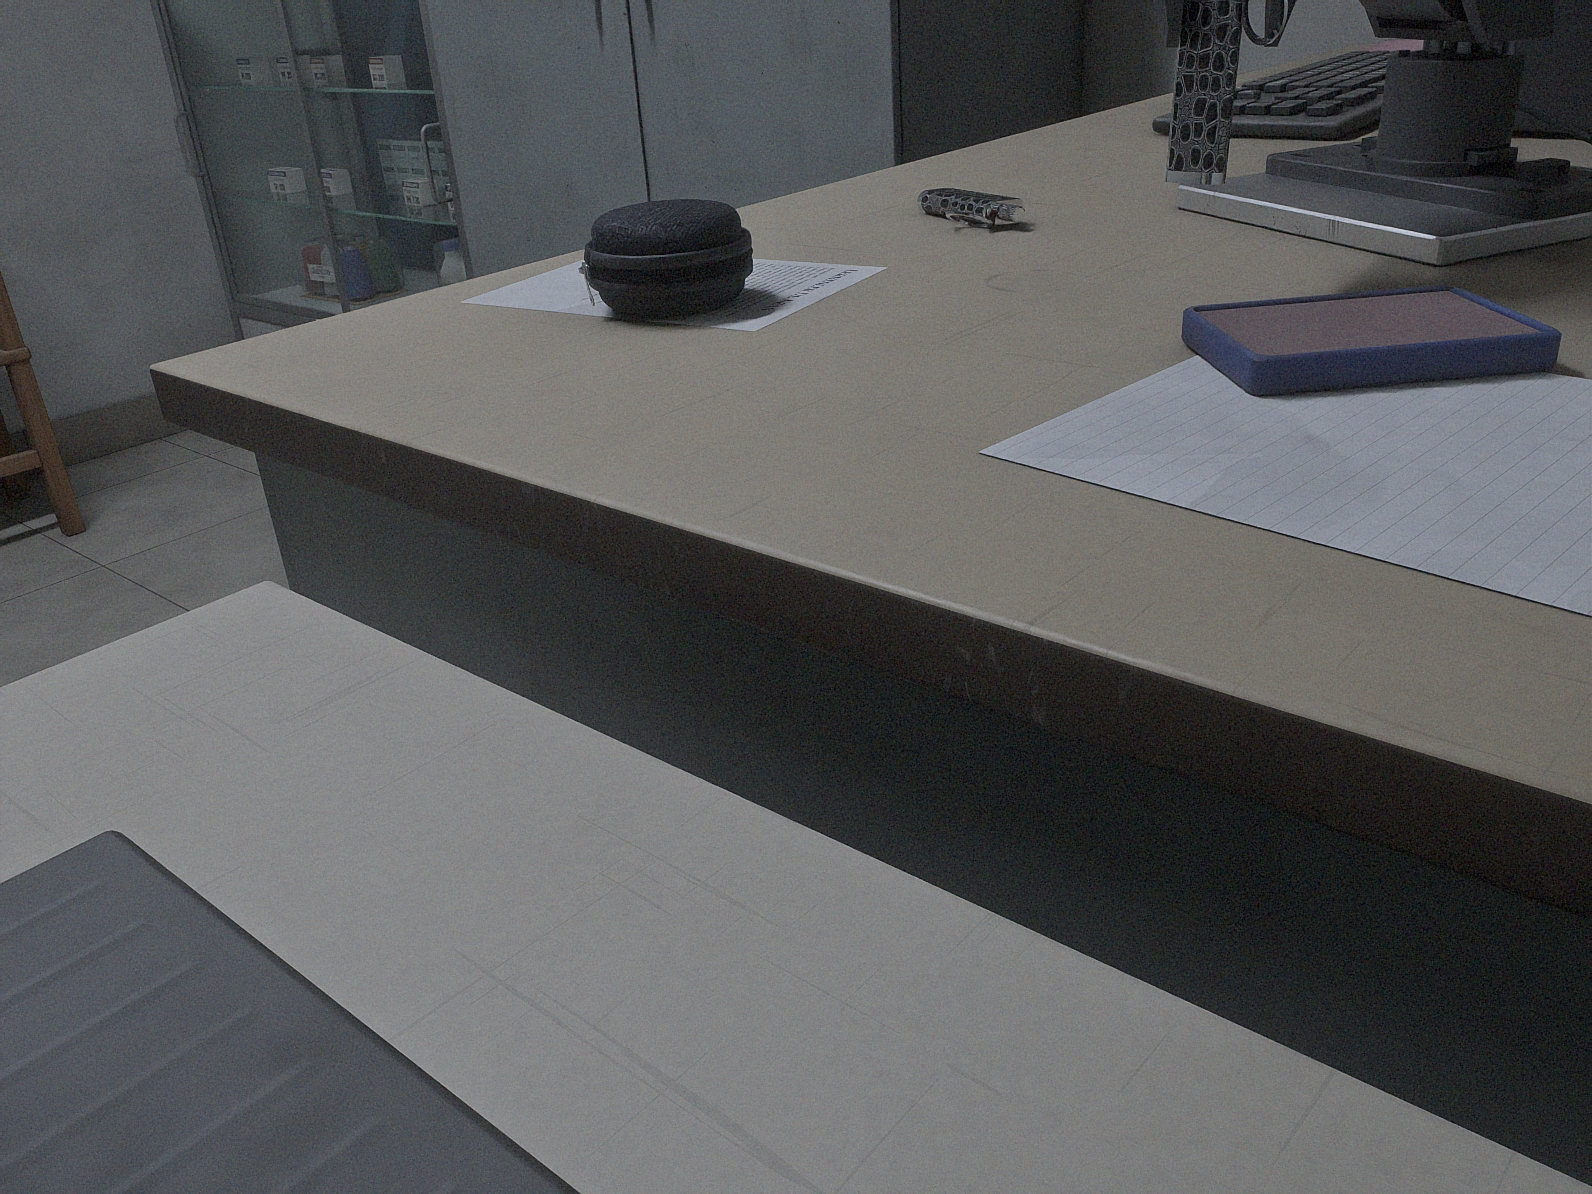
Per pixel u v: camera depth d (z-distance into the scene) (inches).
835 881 11.18
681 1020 9.84
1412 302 19.78
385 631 23.03
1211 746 11.63
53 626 82.76
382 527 21.66
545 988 10.24
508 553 19.44
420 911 11.18
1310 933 12.65
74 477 108.11
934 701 14.80
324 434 20.11
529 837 12.02
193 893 6.75
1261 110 38.62
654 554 15.84
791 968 10.26
